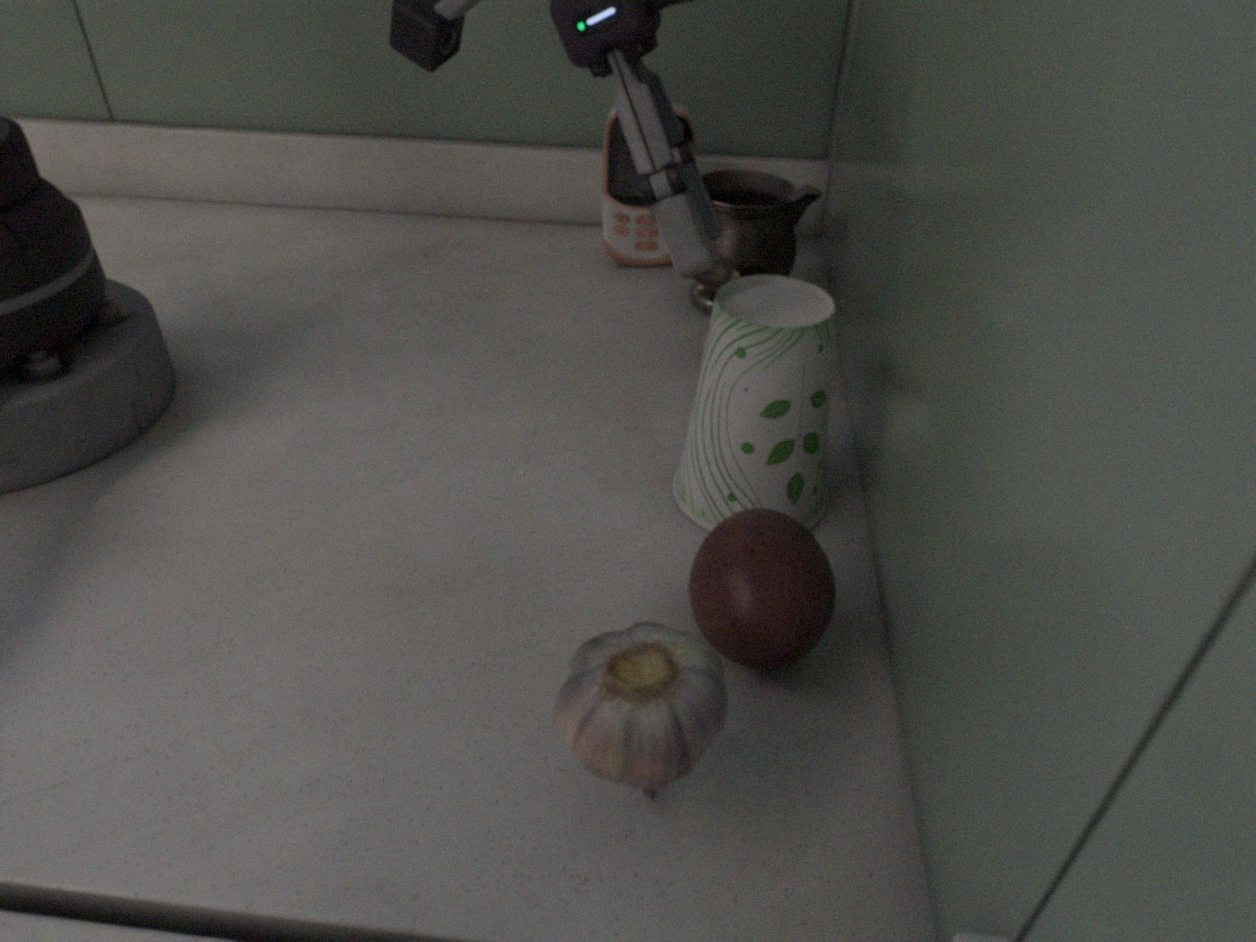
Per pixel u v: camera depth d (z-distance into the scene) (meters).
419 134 0.724
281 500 0.449
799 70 0.662
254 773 0.324
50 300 0.439
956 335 0.312
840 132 0.654
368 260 0.679
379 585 0.402
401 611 0.389
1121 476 0.184
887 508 0.398
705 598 0.343
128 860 0.297
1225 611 0.147
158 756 0.329
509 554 0.420
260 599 0.394
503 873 0.296
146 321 0.499
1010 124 0.273
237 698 0.351
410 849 0.302
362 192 0.747
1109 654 0.183
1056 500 0.216
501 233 0.724
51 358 0.448
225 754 0.330
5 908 0.304
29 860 0.297
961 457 0.295
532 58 0.679
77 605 0.389
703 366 0.410
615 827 0.310
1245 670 0.139
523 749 0.334
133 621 0.382
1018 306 0.253
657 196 0.353
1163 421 0.169
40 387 0.443
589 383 0.542
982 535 0.267
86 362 0.462
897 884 0.295
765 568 0.333
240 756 0.330
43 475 0.453
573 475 0.469
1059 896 0.197
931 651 0.311
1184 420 0.162
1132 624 0.175
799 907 0.288
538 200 0.733
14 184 0.423
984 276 0.286
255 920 0.287
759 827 0.311
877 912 0.287
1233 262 0.151
